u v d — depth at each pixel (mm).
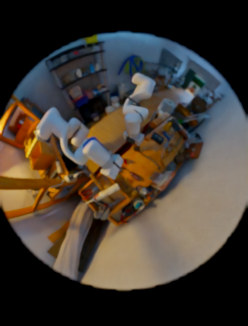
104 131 831
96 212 468
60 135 242
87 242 341
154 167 624
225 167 141
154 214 422
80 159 294
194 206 219
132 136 418
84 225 443
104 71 640
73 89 708
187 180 434
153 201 584
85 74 542
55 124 213
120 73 1050
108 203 553
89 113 1410
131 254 178
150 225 344
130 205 568
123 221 519
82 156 299
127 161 627
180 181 503
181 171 605
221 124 250
